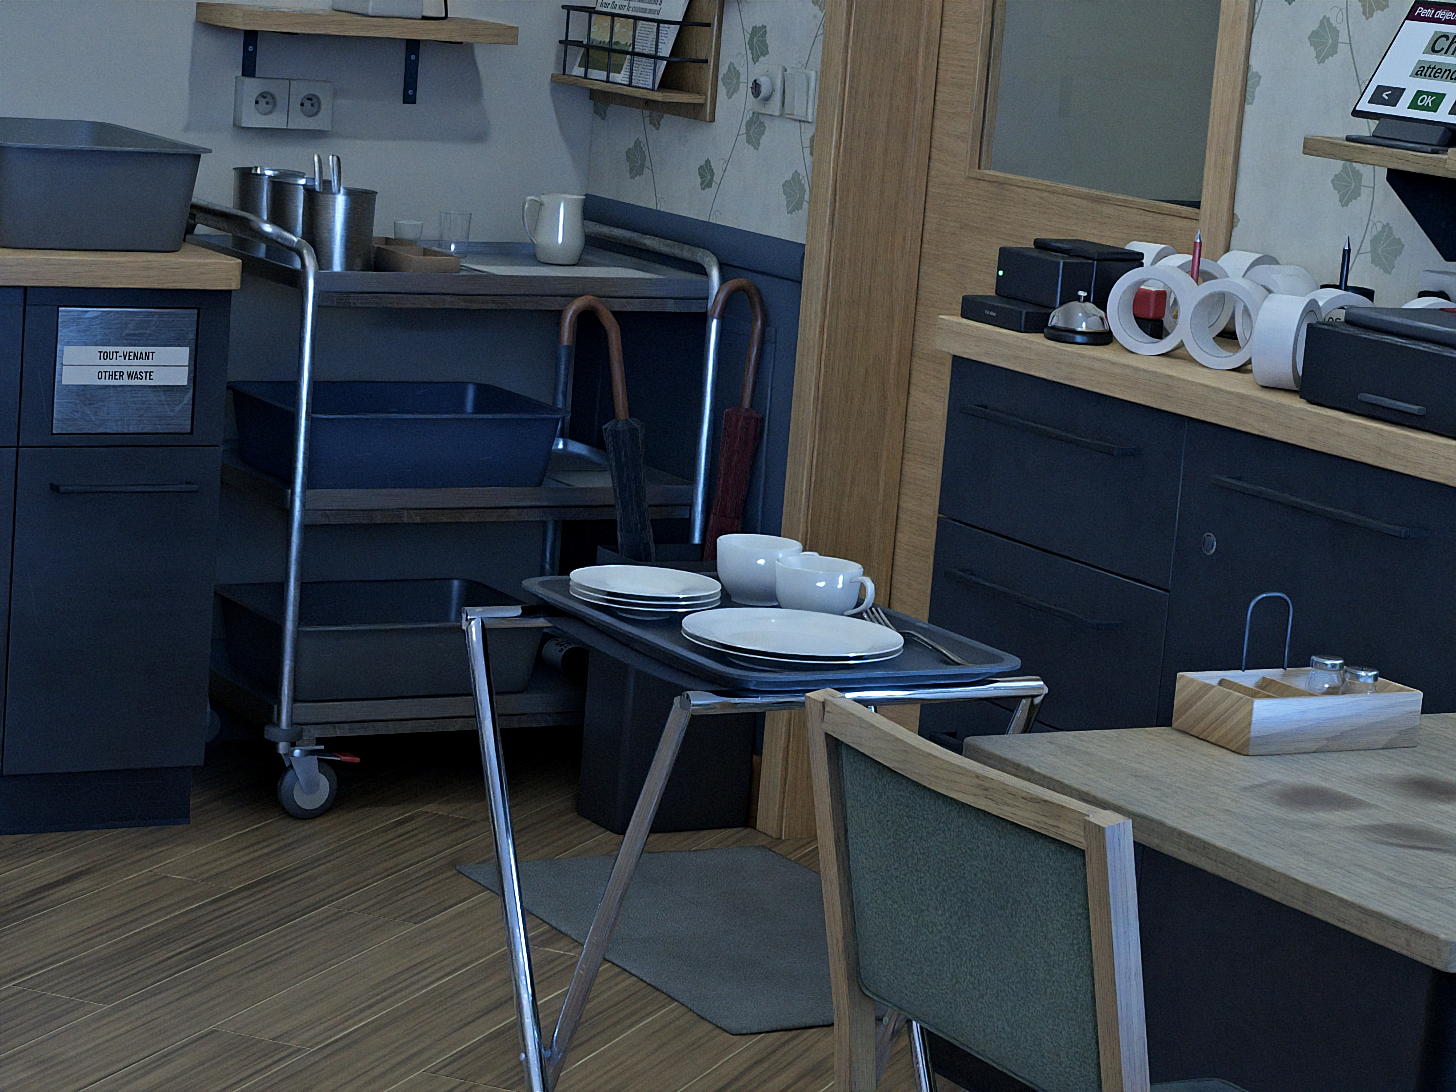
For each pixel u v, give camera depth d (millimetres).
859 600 3748
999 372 4682
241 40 6224
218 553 6380
